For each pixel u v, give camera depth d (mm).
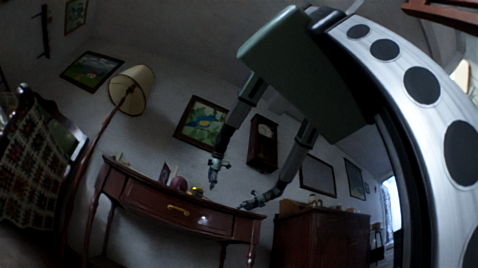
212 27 1420
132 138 1069
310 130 789
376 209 2469
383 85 129
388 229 2443
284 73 495
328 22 276
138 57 1500
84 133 833
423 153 63
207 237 760
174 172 1117
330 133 665
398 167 281
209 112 1549
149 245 754
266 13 1231
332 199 1783
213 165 837
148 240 770
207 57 1725
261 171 1490
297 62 455
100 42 1296
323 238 857
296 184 1612
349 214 1097
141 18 1239
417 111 77
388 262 851
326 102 549
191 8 1223
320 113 594
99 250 516
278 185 950
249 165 1452
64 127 623
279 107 1985
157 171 1056
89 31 1078
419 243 96
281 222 1167
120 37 1399
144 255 693
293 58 447
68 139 610
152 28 1383
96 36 1257
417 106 77
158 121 1256
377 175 3207
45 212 227
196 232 642
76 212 541
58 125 573
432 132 54
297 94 549
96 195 457
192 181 1150
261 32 405
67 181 534
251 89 684
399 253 584
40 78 490
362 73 213
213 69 1849
